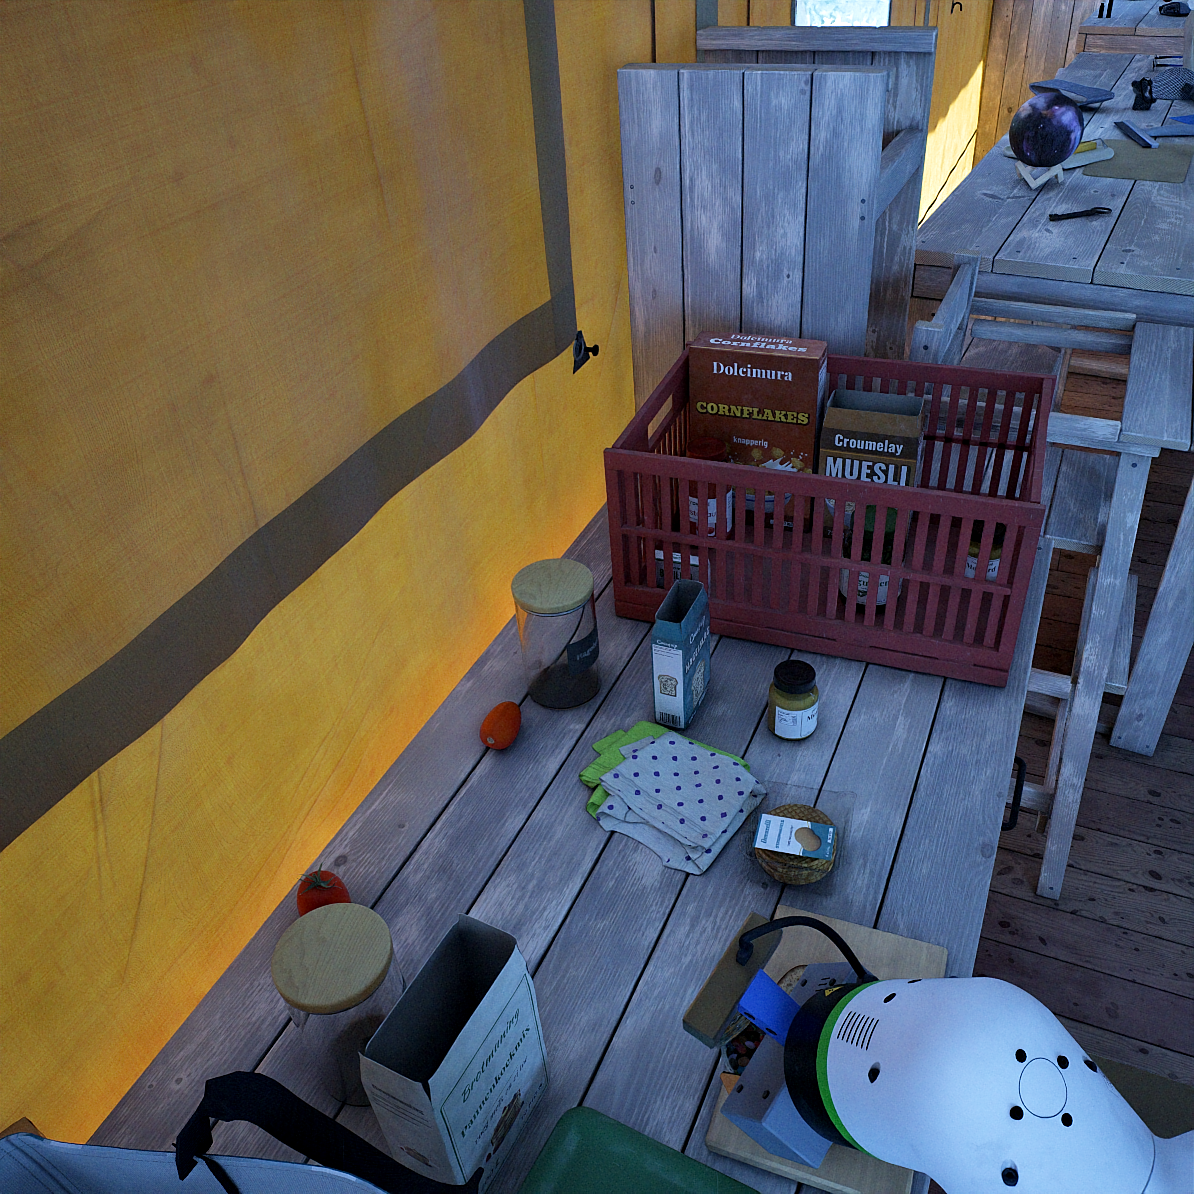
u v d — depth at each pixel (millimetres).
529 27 1289
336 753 1243
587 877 1122
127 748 939
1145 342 1691
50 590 812
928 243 1966
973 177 2295
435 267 1207
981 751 1219
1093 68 3159
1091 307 1851
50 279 760
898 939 1006
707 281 1625
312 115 975
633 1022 976
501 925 1074
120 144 791
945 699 1294
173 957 1049
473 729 1314
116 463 850
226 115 880
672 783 1192
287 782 1170
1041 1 5111
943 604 1428
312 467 1083
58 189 749
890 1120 533
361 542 1213
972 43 4914
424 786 1240
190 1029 1001
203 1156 566
